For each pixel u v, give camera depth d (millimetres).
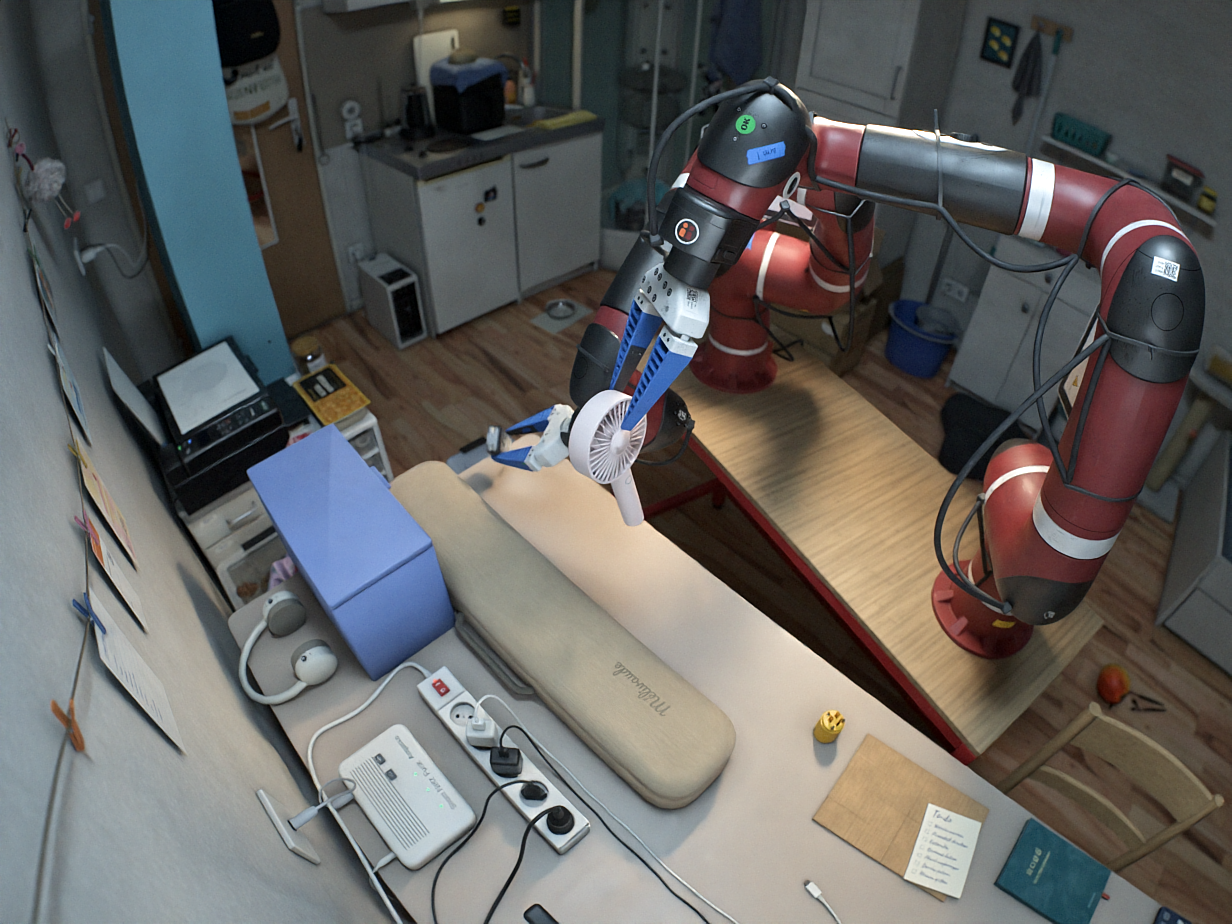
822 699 953
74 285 1101
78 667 286
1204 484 2119
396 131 2583
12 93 719
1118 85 1882
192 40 1017
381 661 912
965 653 981
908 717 1674
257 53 1801
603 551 1145
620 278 816
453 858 743
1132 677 1734
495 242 2774
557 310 3075
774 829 801
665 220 579
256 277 1479
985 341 2561
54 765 201
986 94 2330
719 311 1355
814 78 2375
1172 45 1617
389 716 886
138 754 321
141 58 949
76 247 1300
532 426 1108
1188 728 1569
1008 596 708
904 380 2847
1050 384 492
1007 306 2409
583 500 1230
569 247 3129
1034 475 751
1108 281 473
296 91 2196
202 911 250
